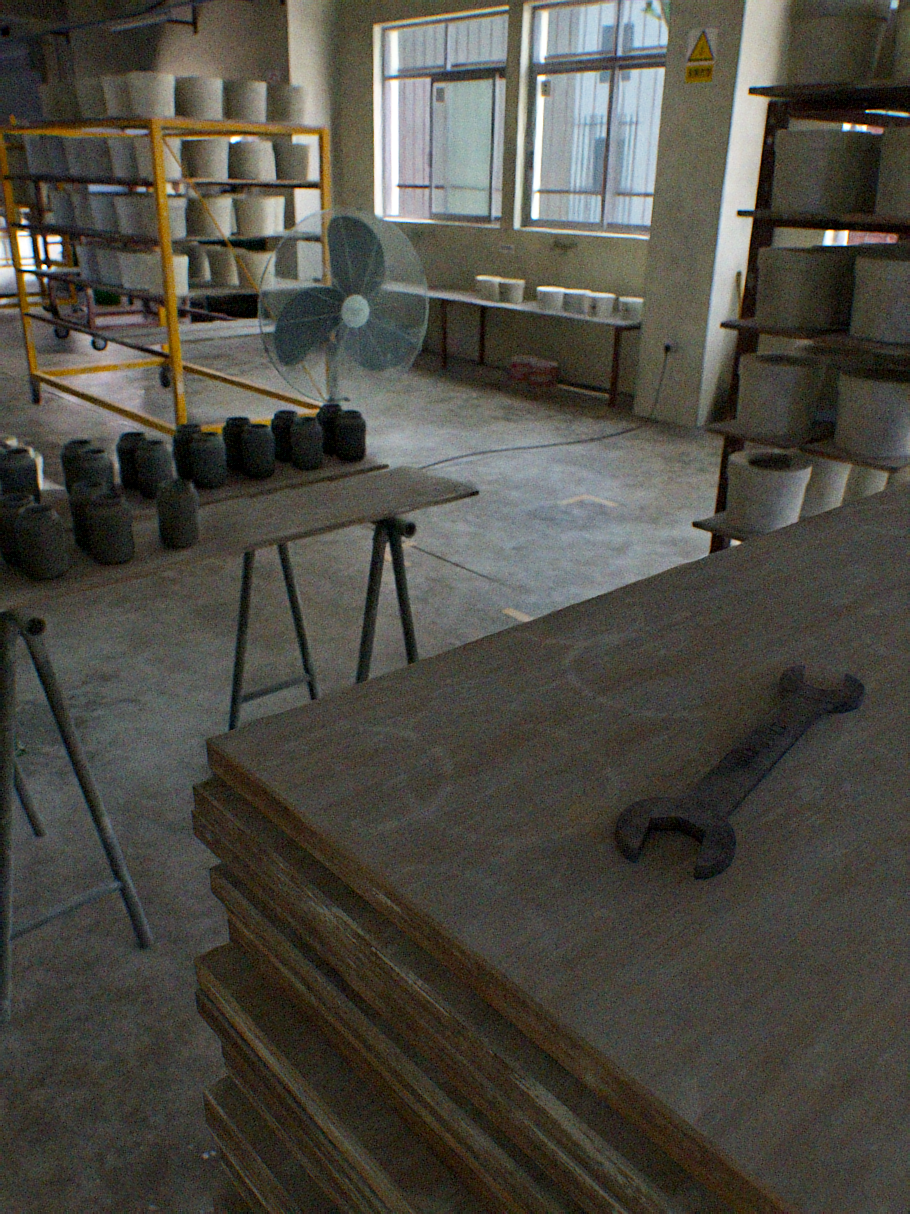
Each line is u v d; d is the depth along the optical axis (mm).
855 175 2150
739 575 590
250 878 386
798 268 2201
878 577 592
